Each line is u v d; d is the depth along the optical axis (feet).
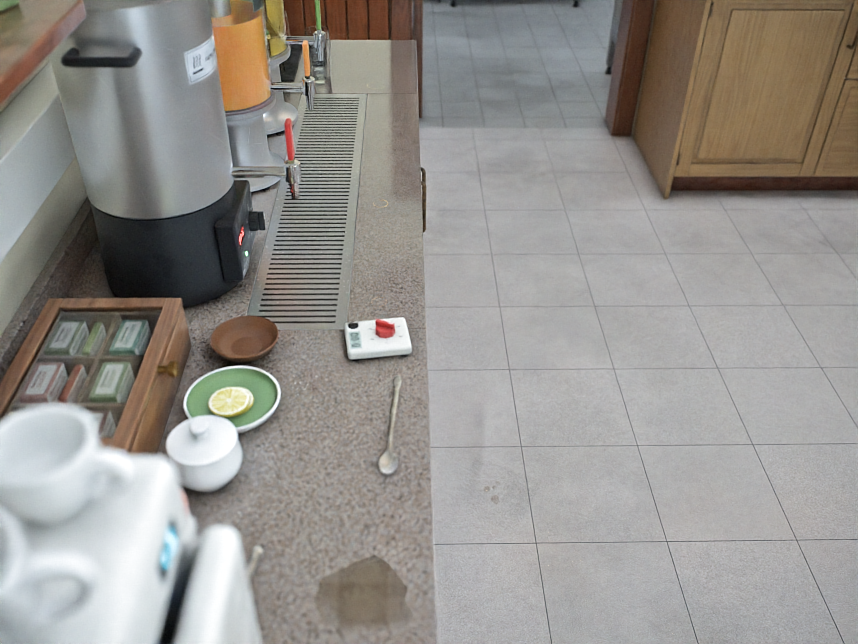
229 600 1.772
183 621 1.693
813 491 7.204
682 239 10.469
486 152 12.358
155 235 4.013
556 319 9.120
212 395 3.698
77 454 1.650
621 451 7.556
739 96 10.398
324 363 3.973
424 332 4.171
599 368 8.472
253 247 4.781
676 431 7.767
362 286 4.483
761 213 11.009
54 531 1.570
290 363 3.970
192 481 3.209
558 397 8.120
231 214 4.209
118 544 1.548
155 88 3.593
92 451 1.529
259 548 3.086
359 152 5.766
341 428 3.628
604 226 10.701
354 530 3.192
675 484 7.250
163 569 1.641
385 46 7.451
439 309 9.242
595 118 13.372
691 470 7.382
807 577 6.506
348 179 5.451
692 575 6.509
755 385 8.291
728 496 7.149
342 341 4.107
